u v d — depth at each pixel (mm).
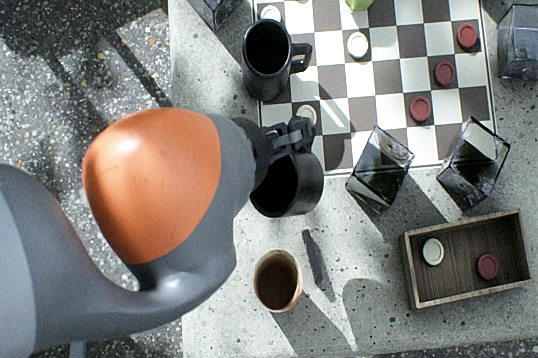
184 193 621
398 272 1142
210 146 662
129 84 1951
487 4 1225
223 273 663
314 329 1123
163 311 628
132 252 641
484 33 1215
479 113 1191
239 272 1134
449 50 1208
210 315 1121
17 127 1920
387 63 1201
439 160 1175
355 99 1188
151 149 608
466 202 1165
